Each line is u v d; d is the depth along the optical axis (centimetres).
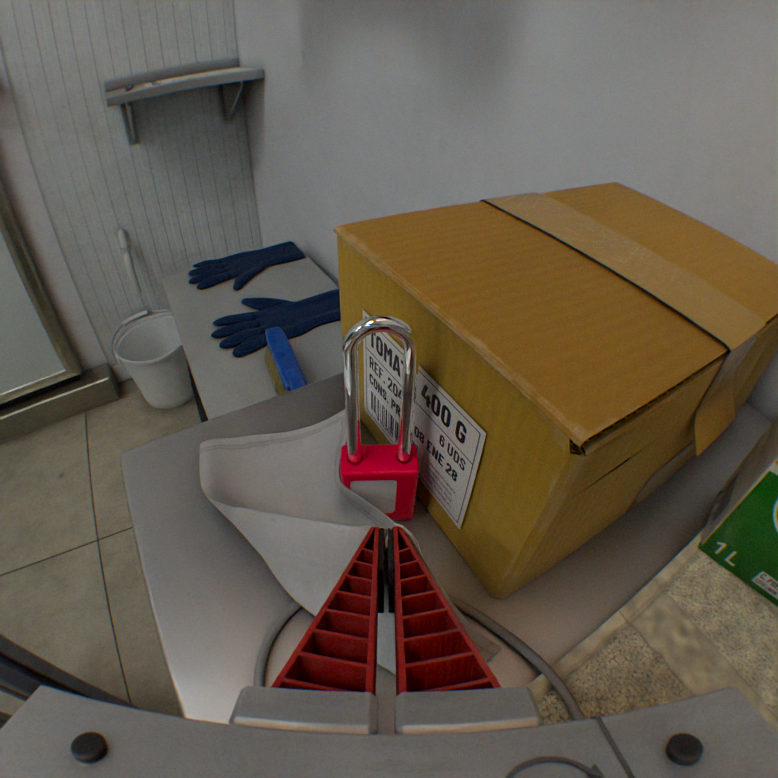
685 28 24.5
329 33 70.5
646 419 14.5
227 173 142.1
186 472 27.2
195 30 108.1
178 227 145.5
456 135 54.1
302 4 74.4
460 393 18.2
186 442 29.0
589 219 25.2
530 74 40.0
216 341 87.1
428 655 10.4
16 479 133.0
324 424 29.0
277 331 78.9
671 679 16.9
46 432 149.3
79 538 118.4
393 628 16.8
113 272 143.0
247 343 84.3
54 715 6.0
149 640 98.4
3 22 79.5
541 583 21.7
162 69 111.1
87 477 135.0
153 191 133.6
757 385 30.8
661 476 24.1
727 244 24.2
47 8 83.6
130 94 92.3
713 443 28.0
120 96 91.4
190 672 18.5
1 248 111.8
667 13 25.0
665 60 27.4
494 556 20.0
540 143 43.0
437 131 57.0
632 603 20.0
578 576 21.8
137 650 96.2
